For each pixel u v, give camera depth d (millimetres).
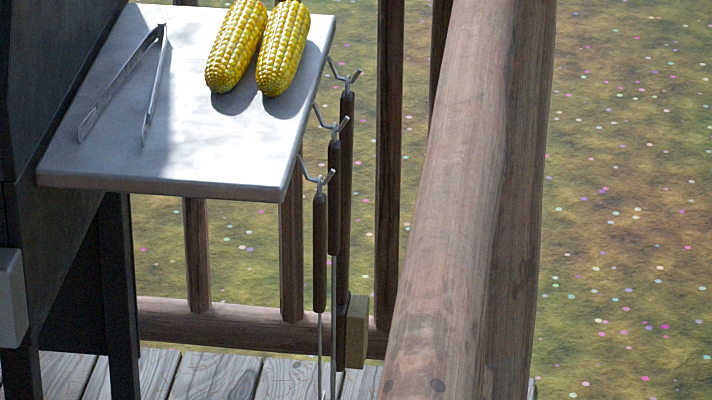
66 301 2507
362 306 2321
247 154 1914
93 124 1961
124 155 1910
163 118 1981
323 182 1950
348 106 2159
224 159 1905
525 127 2580
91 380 2996
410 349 1550
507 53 2072
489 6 2139
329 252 2129
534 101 2569
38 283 1957
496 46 2057
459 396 1508
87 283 2487
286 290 2839
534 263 2737
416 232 1730
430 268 1655
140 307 2894
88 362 3039
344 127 2175
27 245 1904
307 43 2142
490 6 2139
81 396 2975
